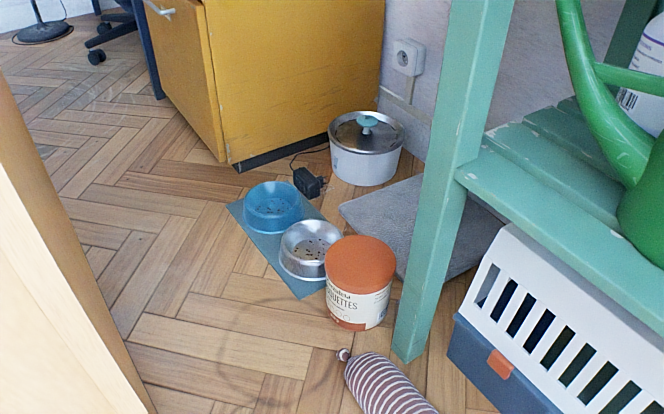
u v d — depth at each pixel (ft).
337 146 3.397
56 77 5.041
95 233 3.128
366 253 2.478
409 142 3.886
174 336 2.526
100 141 4.013
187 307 2.681
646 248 1.227
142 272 2.874
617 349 1.530
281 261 2.943
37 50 5.683
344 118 3.695
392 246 2.983
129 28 5.402
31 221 0.898
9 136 1.192
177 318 2.619
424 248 1.869
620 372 1.523
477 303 2.219
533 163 1.590
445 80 1.422
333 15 3.224
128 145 3.965
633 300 1.140
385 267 2.404
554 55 2.504
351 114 3.721
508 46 2.746
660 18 1.546
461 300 2.755
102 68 5.205
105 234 3.123
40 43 5.847
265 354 2.461
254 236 3.132
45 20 6.500
